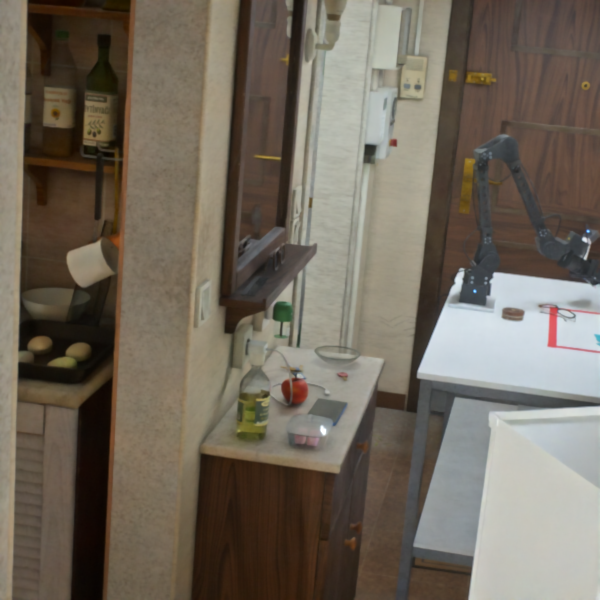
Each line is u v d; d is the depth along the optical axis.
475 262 4.234
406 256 5.215
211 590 2.678
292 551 2.622
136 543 2.525
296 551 2.620
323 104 4.502
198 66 2.265
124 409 2.457
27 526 2.733
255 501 2.609
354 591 3.398
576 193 5.031
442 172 5.090
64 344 2.917
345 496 2.842
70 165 2.945
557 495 1.918
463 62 4.971
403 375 5.343
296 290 3.501
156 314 2.396
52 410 2.642
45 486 2.689
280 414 2.801
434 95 5.033
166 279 2.376
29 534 2.728
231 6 2.379
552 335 3.934
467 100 5.019
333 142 4.529
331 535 2.650
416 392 5.338
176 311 2.388
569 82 4.931
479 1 4.918
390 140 4.897
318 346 4.728
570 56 4.907
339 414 2.807
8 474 0.879
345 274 4.641
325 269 4.650
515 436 2.020
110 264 2.468
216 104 2.362
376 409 5.364
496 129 5.026
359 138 4.522
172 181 2.326
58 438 2.655
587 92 4.928
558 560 1.919
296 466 2.561
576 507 1.871
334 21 3.195
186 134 2.300
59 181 3.129
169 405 2.438
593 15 4.854
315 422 2.761
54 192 3.139
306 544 2.612
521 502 2.017
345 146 4.525
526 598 2.008
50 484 2.686
